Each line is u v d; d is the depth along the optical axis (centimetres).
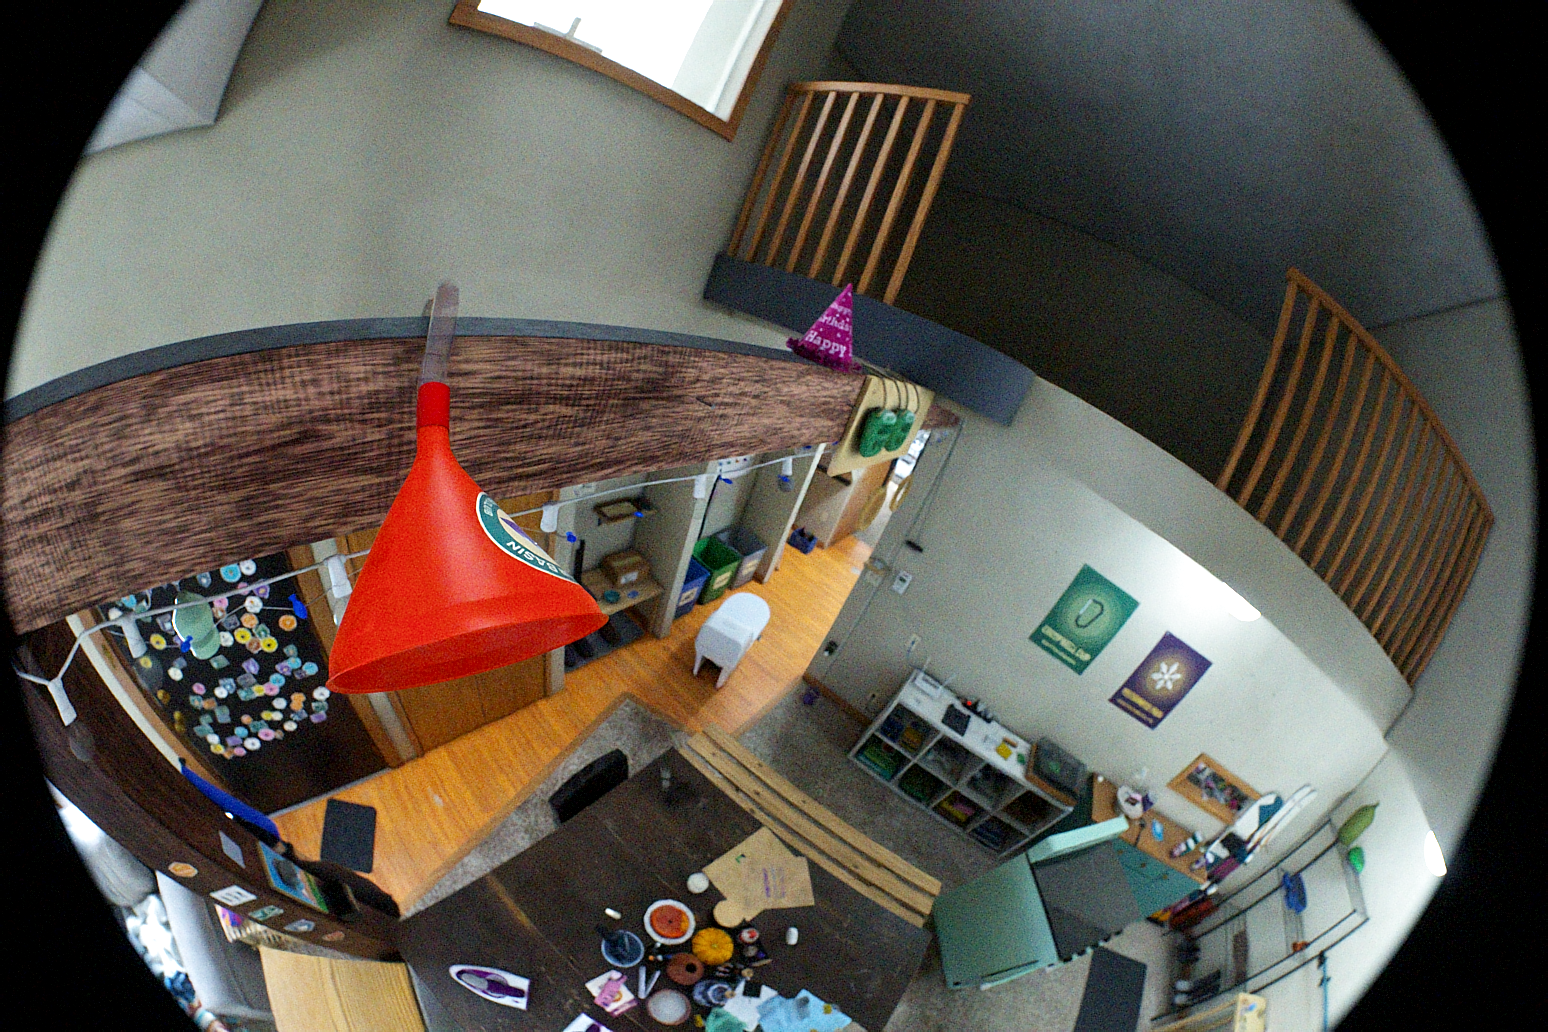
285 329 20.5
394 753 153.3
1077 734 216.9
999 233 424.3
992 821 245.8
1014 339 449.5
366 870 100.0
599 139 106.6
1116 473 122.9
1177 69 78.4
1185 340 322.9
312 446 23.5
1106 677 203.5
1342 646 61.0
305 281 62.1
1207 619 161.4
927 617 270.9
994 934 133.1
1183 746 169.8
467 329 33.3
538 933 78.5
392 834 125.2
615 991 69.5
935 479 252.3
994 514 234.6
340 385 23.8
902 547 273.1
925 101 113.5
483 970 57.0
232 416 15.9
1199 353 315.3
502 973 58.9
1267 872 86.7
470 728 199.1
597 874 105.0
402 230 78.6
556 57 75.6
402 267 84.9
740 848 130.7
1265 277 178.8
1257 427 283.1
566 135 97.7
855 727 310.5
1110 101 143.9
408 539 18.6
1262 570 89.4
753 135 148.6
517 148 89.4
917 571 269.8
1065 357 418.0
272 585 83.7
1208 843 146.2
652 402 55.3
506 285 115.8
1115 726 200.5
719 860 124.0
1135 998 90.3
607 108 100.3
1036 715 233.6
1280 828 102.1
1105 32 88.8
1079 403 126.7
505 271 112.7
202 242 28.2
